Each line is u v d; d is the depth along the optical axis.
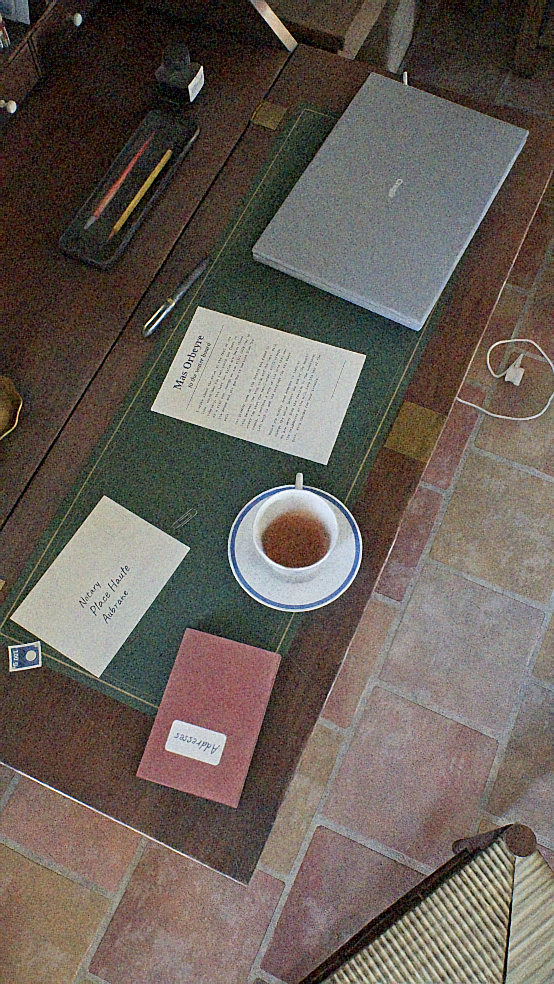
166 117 1.169
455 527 1.754
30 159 1.153
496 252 1.084
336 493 0.961
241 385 1.015
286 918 1.485
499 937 1.072
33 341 1.043
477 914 1.078
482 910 1.079
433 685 1.633
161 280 1.075
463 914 1.079
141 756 0.857
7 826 1.549
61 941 1.476
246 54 1.221
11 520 0.955
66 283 1.075
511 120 1.167
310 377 1.018
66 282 1.076
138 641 0.901
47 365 1.030
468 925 1.073
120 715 0.872
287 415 0.999
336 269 1.050
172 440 0.989
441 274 1.045
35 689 0.883
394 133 1.131
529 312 1.949
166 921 1.486
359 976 1.055
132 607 0.914
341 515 0.936
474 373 1.891
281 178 1.134
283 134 1.163
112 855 1.528
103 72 1.212
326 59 1.215
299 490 0.890
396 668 1.646
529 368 1.893
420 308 1.027
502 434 1.833
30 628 0.907
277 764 0.852
